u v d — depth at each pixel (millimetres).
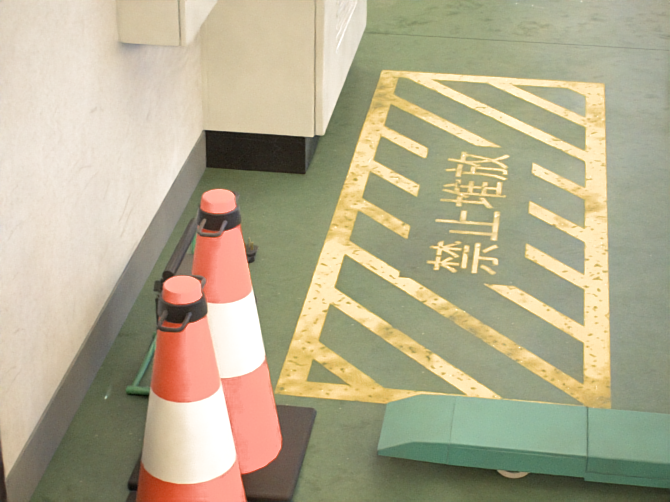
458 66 4408
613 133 3991
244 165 3759
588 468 2584
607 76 4350
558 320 3134
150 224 3279
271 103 3673
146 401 2858
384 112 4097
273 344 3043
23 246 2475
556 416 2675
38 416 2620
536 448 2589
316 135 3884
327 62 3663
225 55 3634
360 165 3796
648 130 4011
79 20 2680
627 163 3825
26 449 2553
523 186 3701
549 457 2585
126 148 3051
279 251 3392
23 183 2452
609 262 3361
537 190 3682
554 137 3961
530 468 2601
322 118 3675
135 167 3130
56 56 2569
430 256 3378
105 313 2971
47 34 2514
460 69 4387
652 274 3315
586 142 3934
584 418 2670
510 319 3139
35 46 2459
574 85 4283
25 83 2425
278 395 2880
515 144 3922
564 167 3800
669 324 3127
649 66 4424
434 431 2632
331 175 3746
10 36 2340
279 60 3620
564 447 2592
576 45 4572
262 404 2614
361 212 3567
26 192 2469
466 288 3252
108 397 2869
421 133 3978
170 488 2305
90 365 2895
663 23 4754
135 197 3148
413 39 4604
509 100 4184
